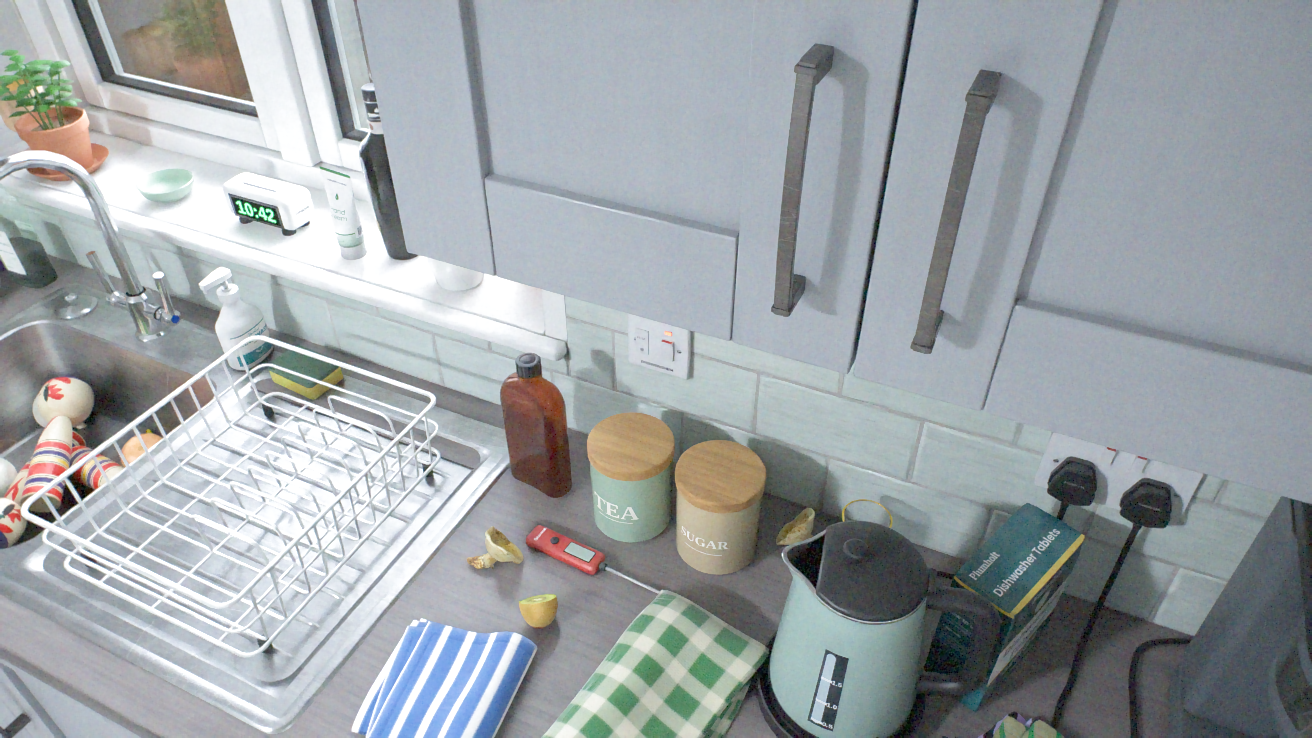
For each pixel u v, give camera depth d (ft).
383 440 4.370
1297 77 1.491
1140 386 1.885
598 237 2.285
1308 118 1.517
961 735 3.195
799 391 3.649
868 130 1.821
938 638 3.221
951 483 3.581
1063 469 3.231
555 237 2.347
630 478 3.602
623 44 1.984
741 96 1.935
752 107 1.900
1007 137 1.711
